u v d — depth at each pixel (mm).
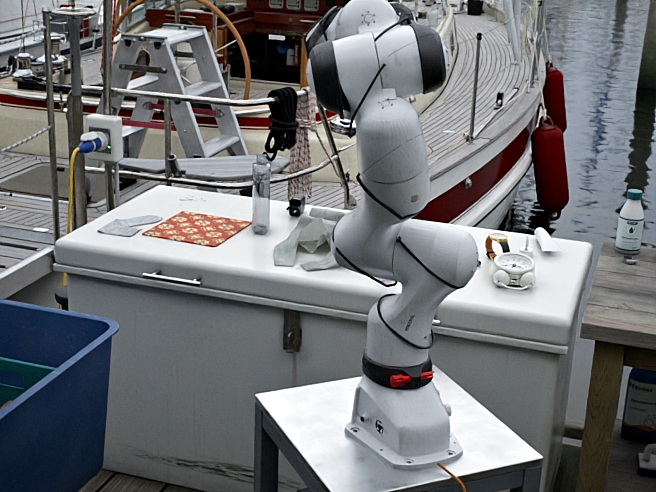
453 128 6465
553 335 2150
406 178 1623
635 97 13284
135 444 2591
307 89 4141
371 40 1601
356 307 2272
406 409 1785
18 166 5275
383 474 1741
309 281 2295
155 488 2579
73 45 3943
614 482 2384
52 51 6093
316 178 5226
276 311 2354
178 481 2584
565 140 10889
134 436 2585
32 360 2116
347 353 2330
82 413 1961
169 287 2406
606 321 2134
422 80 1609
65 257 2471
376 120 1578
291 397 1985
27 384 2025
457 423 1914
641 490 2356
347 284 2277
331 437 1849
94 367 1970
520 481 1811
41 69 5975
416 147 1604
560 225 8155
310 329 2341
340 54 1598
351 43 1604
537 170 7459
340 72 1594
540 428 2239
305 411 1935
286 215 2716
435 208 5509
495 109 6990
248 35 8363
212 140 4727
